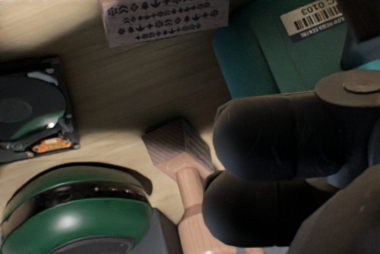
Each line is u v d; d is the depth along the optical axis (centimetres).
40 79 31.0
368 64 26.5
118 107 36.7
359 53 24.3
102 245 40.9
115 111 37.0
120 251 43.4
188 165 39.6
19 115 33.2
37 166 40.4
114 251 42.9
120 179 41.3
